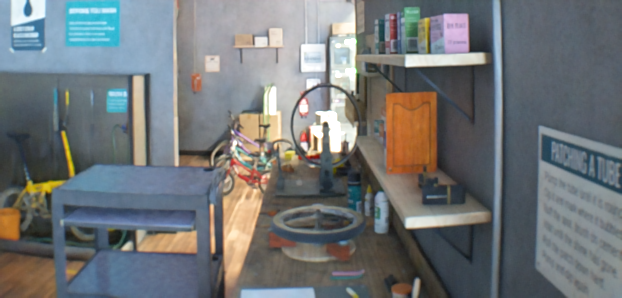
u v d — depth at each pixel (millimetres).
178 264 2417
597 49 681
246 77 9459
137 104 4882
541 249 831
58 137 5211
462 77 1360
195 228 2013
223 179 2509
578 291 689
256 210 5987
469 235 1249
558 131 794
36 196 4783
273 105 8704
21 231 4630
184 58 9518
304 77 9428
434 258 1615
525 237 913
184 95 9470
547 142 832
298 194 2861
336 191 2895
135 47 5271
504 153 1044
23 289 3548
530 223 895
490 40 1143
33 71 5287
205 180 2313
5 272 3808
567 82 773
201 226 2021
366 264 1872
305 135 9135
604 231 632
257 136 8673
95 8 5311
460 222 1104
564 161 766
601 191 648
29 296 3447
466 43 1168
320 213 2214
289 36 9488
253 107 9417
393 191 1339
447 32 1165
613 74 638
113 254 2498
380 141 2086
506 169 1029
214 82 9470
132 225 1977
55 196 2018
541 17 874
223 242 2520
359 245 2078
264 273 1814
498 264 1025
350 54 8955
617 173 611
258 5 9545
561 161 776
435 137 1544
